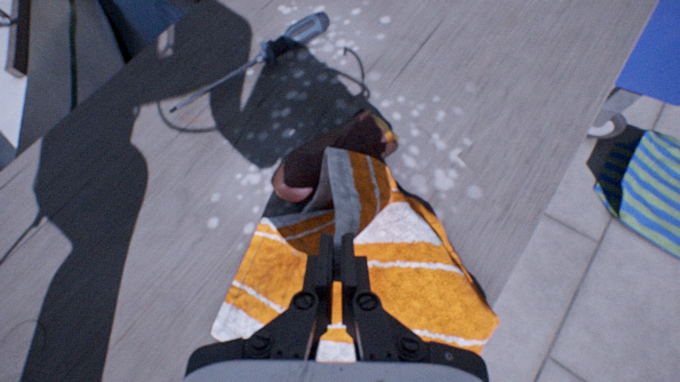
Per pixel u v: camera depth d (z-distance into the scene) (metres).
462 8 0.408
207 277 0.304
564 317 0.933
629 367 0.863
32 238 0.352
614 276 0.959
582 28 0.367
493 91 0.348
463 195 0.303
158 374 0.274
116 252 0.330
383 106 0.360
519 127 0.325
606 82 0.333
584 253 0.998
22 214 0.368
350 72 0.389
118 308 0.304
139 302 0.303
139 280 0.313
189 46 0.453
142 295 0.306
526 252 1.023
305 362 0.087
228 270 0.304
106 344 0.291
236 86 0.406
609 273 0.965
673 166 1.034
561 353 0.897
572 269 0.983
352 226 0.178
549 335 0.919
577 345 0.900
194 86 0.417
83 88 1.388
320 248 0.141
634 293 0.934
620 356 0.876
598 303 0.936
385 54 0.393
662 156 1.046
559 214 1.058
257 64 0.418
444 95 0.355
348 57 0.400
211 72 0.424
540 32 0.374
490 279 0.269
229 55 0.433
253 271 0.294
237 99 0.396
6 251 0.349
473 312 0.234
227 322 0.279
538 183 0.298
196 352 0.105
